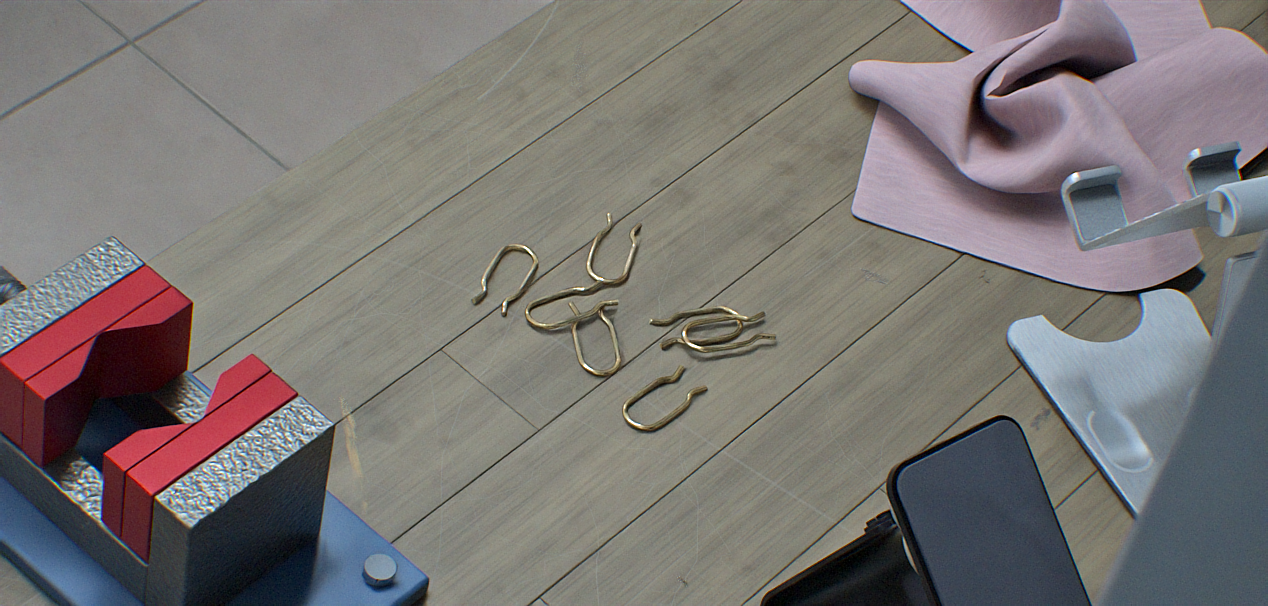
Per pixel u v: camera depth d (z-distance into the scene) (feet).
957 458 2.977
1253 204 3.119
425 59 7.999
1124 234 3.308
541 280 3.504
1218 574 0.925
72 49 7.807
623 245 3.562
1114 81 3.774
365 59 7.961
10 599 3.098
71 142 7.596
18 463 3.117
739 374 3.460
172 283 3.409
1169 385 3.540
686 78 3.765
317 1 8.074
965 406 3.486
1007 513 2.996
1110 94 3.766
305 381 3.348
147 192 7.528
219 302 3.402
